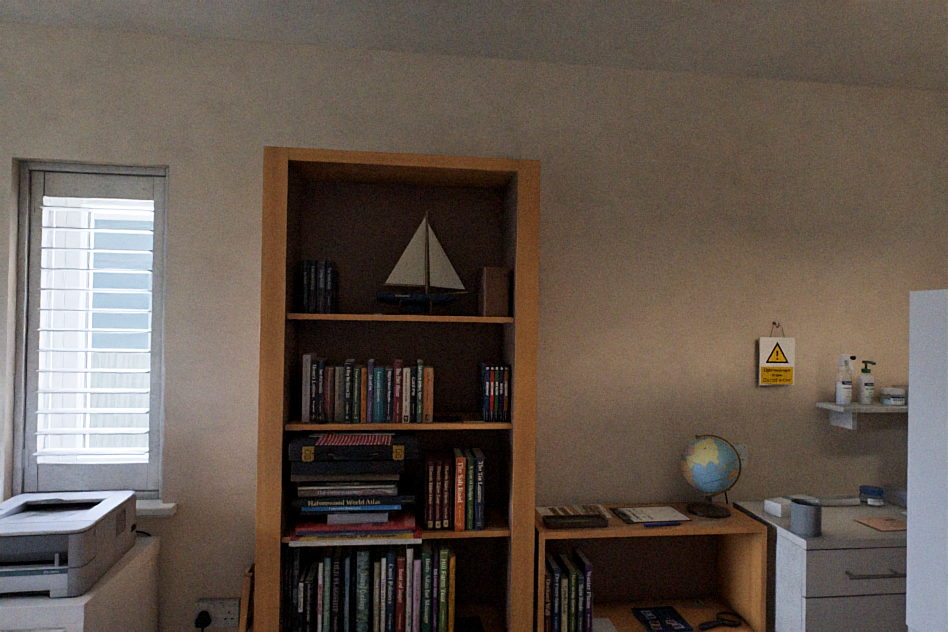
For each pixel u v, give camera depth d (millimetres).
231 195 2081
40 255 2051
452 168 1889
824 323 2365
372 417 1888
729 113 2319
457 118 2184
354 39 2073
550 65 2230
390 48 2137
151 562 1958
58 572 1566
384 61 2151
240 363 2081
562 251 2231
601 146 2253
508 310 1939
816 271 2362
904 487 2298
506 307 1936
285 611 1860
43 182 2054
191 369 2060
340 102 2131
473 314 2158
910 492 1520
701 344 2298
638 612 2135
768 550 2060
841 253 2376
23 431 2037
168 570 2046
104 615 1647
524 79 2217
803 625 1880
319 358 1972
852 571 1894
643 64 2232
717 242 2310
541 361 2218
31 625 1524
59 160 2026
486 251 2166
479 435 2158
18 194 2032
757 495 2324
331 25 1977
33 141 2001
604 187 2253
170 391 2051
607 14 1876
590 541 2208
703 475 2070
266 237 1810
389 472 1796
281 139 2104
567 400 2229
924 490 1478
